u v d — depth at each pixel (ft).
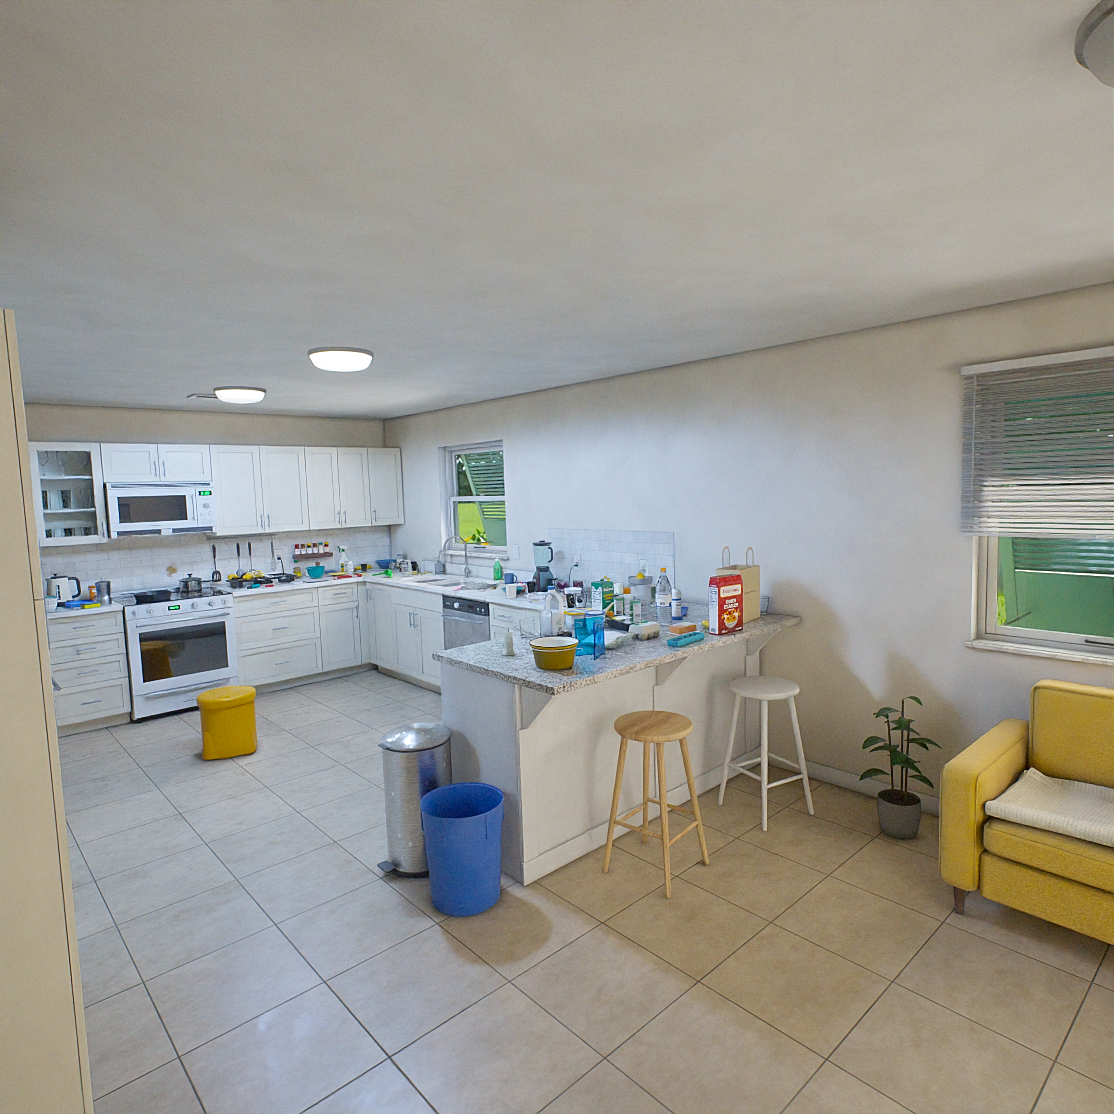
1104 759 8.886
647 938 8.614
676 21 3.781
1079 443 9.649
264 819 12.103
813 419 12.513
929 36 3.982
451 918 9.138
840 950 8.293
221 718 14.843
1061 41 4.071
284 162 5.239
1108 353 9.236
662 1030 7.161
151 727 17.189
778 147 5.240
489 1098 6.428
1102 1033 6.969
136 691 17.344
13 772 5.397
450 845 9.016
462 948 8.534
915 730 11.667
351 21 3.702
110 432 18.545
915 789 11.751
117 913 9.491
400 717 17.350
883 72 4.318
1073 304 9.624
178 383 15.086
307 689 20.111
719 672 12.845
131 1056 7.050
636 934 8.697
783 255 7.750
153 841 11.453
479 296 9.010
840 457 12.208
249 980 8.093
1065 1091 6.331
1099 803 8.541
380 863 10.271
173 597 18.248
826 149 5.297
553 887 9.772
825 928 8.705
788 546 13.085
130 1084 6.714
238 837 11.494
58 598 17.217
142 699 17.464
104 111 4.489
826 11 3.740
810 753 13.118
